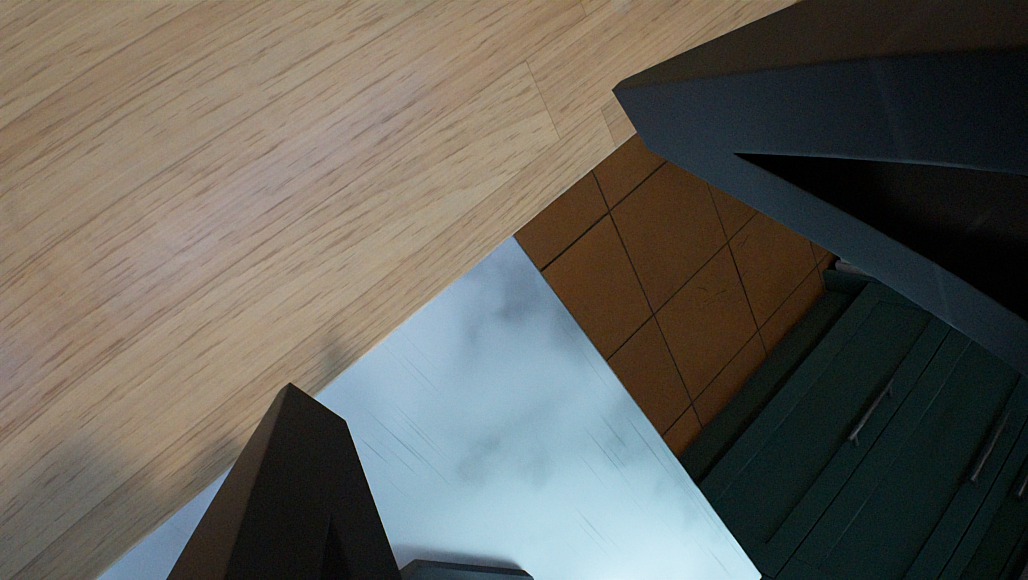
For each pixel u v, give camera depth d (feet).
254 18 0.870
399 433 1.279
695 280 5.979
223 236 0.891
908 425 5.188
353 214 0.982
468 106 1.057
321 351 0.988
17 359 0.777
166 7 0.811
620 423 1.597
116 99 0.798
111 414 0.847
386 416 1.259
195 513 1.095
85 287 0.811
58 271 0.791
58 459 0.817
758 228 6.342
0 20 0.709
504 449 1.421
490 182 1.099
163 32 0.814
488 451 1.399
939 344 5.643
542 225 4.984
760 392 6.411
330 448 0.276
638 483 1.663
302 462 0.252
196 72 0.843
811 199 0.223
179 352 0.883
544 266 5.051
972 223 0.192
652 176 5.508
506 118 1.097
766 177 0.235
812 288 6.969
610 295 5.458
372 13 0.953
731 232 6.142
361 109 0.965
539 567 1.526
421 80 1.008
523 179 1.133
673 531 1.765
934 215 0.199
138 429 0.868
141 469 0.877
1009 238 0.185
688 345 6.059
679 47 1.280
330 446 0.277
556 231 5.063
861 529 4.735
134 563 1.050
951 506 4.493
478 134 1.074
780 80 0.185
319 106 0.933
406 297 1.049
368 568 0.243
